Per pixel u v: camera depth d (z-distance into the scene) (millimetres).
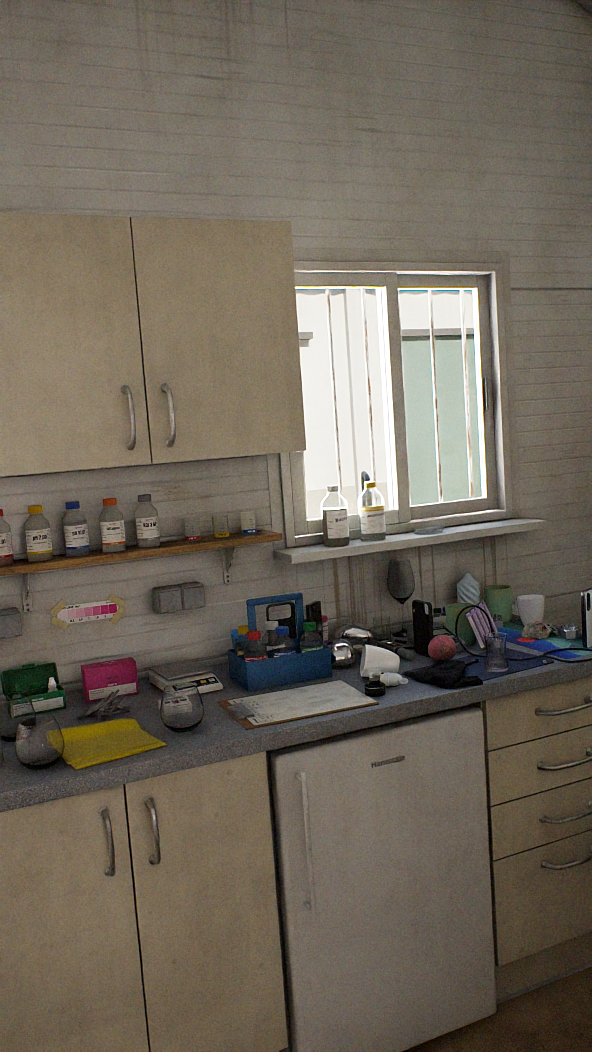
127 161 2348
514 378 2918
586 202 2987
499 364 2875
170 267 2110
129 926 1895
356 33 2593
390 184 2677
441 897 2208
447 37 2720
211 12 2412
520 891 2335
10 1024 1806
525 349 2928
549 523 3023
